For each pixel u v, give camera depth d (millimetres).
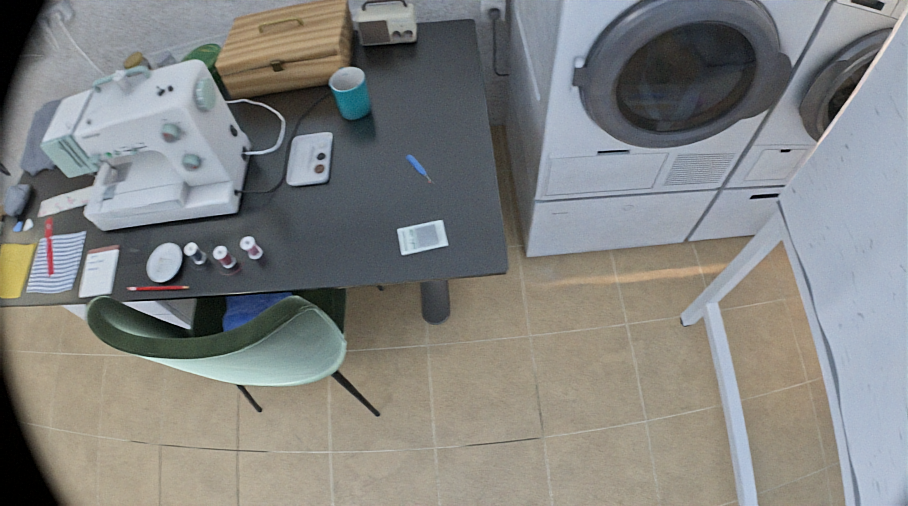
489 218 930
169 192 860
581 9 808
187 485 1272
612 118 1023
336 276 869
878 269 632
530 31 1152
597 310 1600
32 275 851
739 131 1154
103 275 852
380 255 891
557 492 1316
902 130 549
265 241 904
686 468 1337
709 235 1681
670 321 1578
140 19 1232
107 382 1420
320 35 1025
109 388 1409
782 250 1711
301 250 895
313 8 1085
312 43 1011
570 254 1702
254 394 1443
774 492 1273
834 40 860
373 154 1006
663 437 1389
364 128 1042
